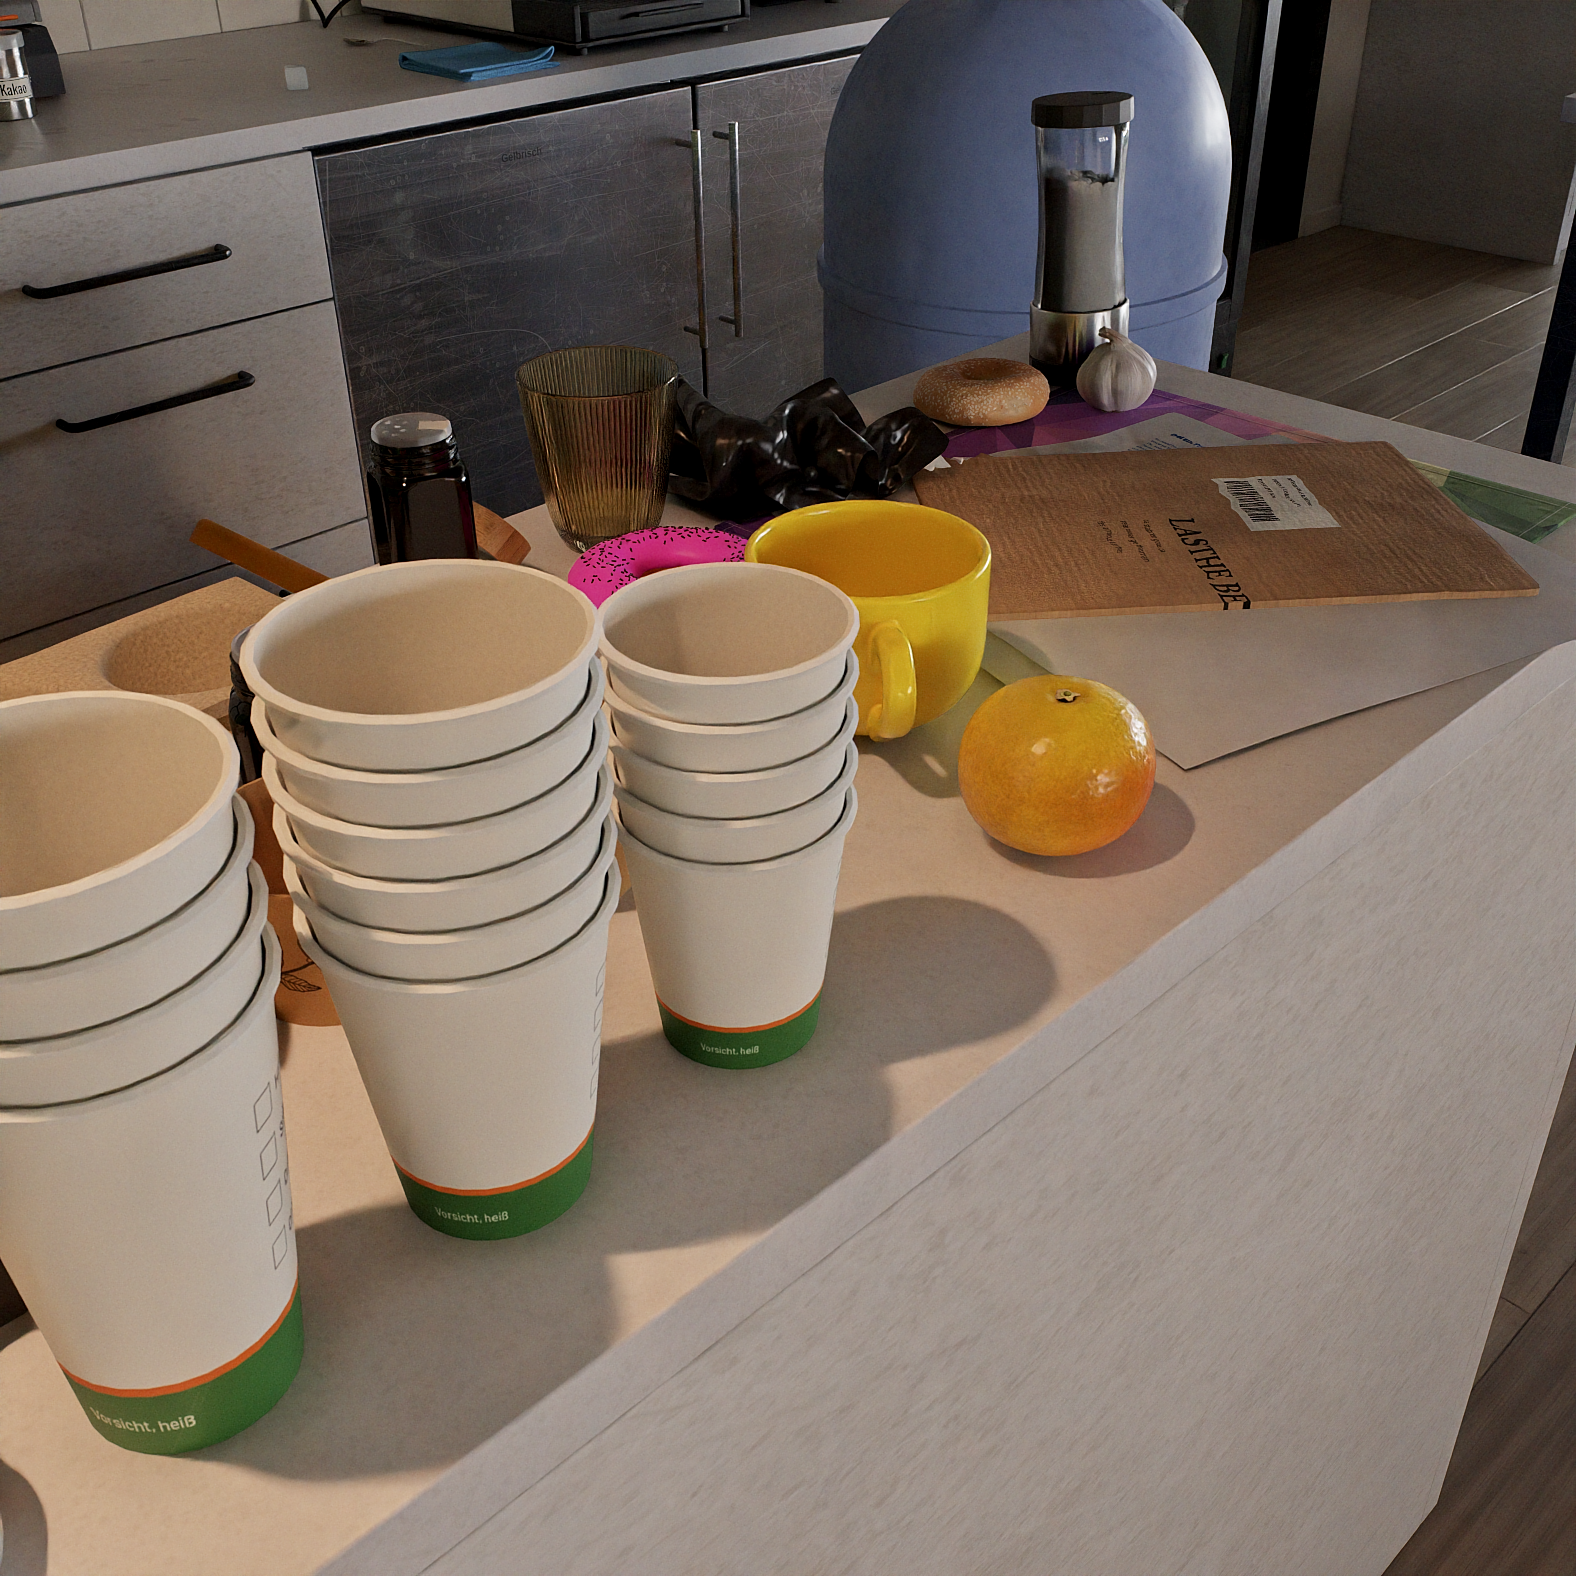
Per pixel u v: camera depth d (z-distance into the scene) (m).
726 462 0.943
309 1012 0.599
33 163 1.786
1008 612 0.854
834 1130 0.556
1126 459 1.025
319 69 2.240
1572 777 0.935
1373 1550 1.333
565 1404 0.476
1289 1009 0.761
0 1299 0.487
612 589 0.822
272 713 0.426
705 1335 0.514
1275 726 0.765
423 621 0.483
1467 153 4.651
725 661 0.567
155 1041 0.378
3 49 1.937
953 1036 0.594
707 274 2.495
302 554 2.182
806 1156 0.546
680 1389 0.516
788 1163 0.543
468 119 2.174
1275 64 4.634
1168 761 0.747
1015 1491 0.744
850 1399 0.598
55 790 0.424
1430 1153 1.017
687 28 2.385
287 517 2.146
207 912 0.375
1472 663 0.817
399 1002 0.454
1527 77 4.466
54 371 1.873
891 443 0.996
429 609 0.482
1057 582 0.882
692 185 2.414
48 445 1.899
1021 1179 0.630
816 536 0.793
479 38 2.438
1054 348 1.141
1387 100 4.751
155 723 0.415
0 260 1.790
